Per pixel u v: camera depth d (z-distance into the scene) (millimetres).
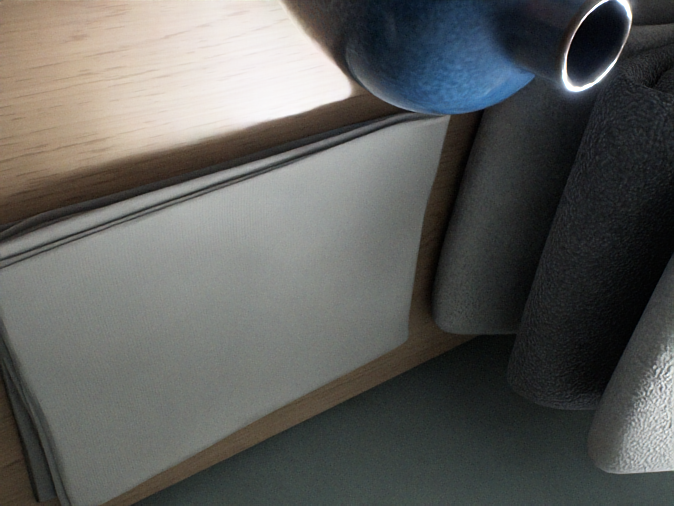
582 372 458
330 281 430
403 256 457
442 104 250
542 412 583
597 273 411
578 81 225
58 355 340
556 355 452
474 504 511
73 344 342
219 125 343
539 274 435
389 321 479
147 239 334
